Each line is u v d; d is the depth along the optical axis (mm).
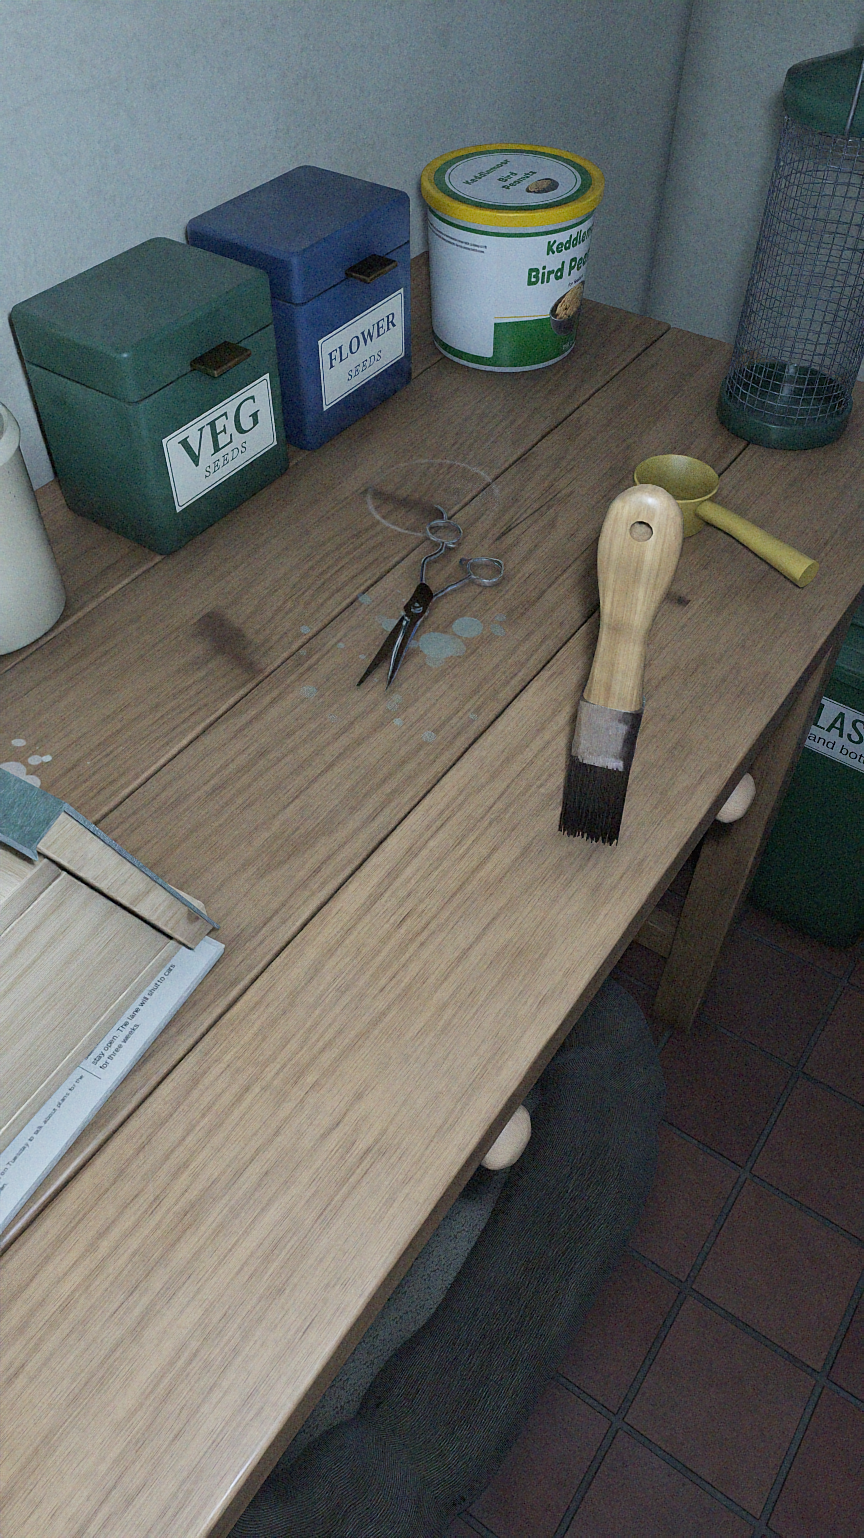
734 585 669
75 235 705
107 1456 366
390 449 769
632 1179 1189
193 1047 470
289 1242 411
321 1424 1083
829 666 953
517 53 1011
